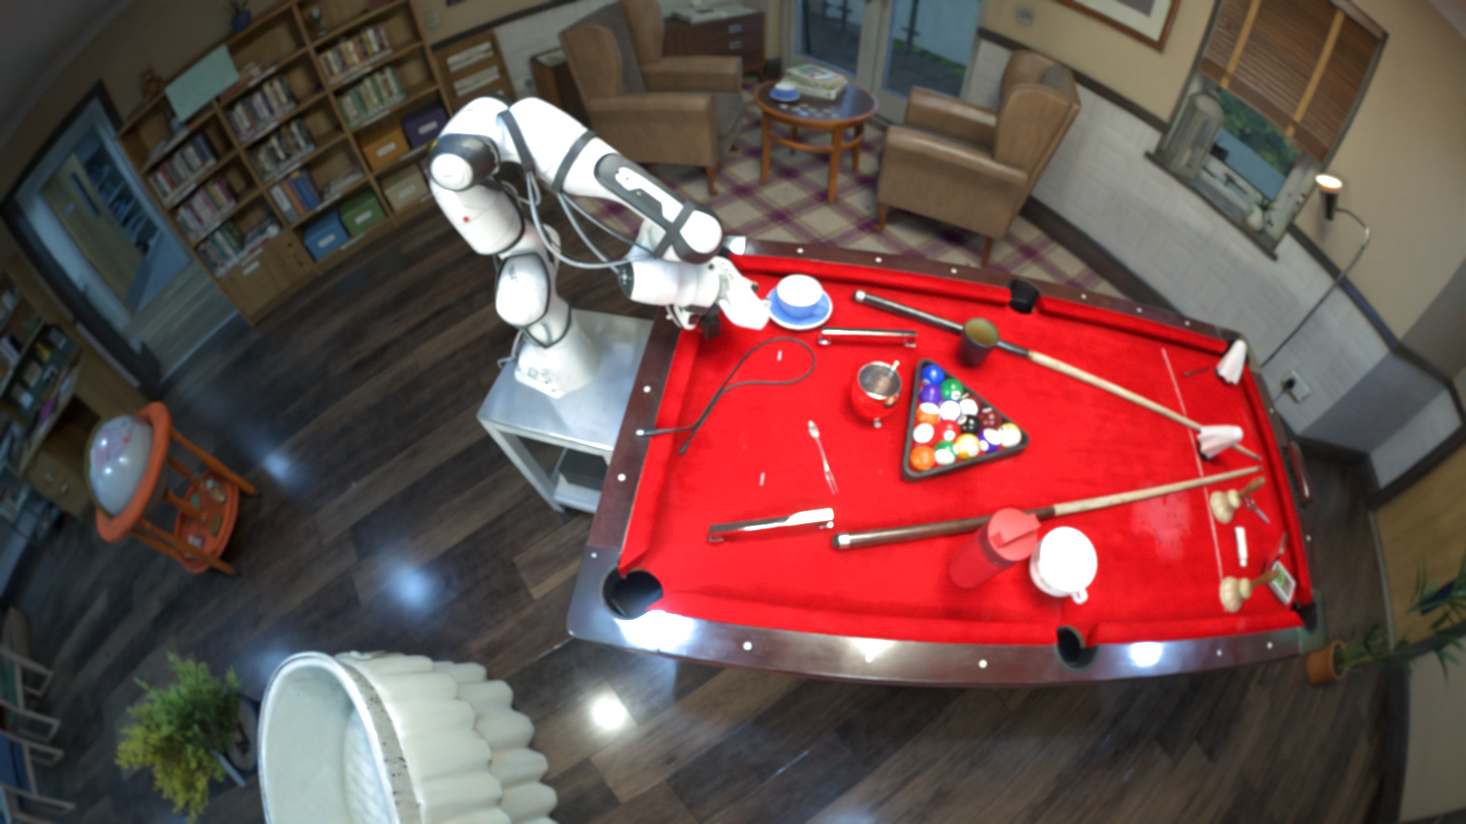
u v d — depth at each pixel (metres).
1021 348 1.105
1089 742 1.281
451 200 0.754
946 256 2.399
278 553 1.650
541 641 1.531
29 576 1.281
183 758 0.757
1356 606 1.297
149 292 2.952
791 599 0.862
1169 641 0.732
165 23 0.847
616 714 1.417
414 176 2.596
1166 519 0.897
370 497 1.792
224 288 2.080
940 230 2.508
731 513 0.945
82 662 1.134
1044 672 0.735
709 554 0.906
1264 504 0.891
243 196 1.902
